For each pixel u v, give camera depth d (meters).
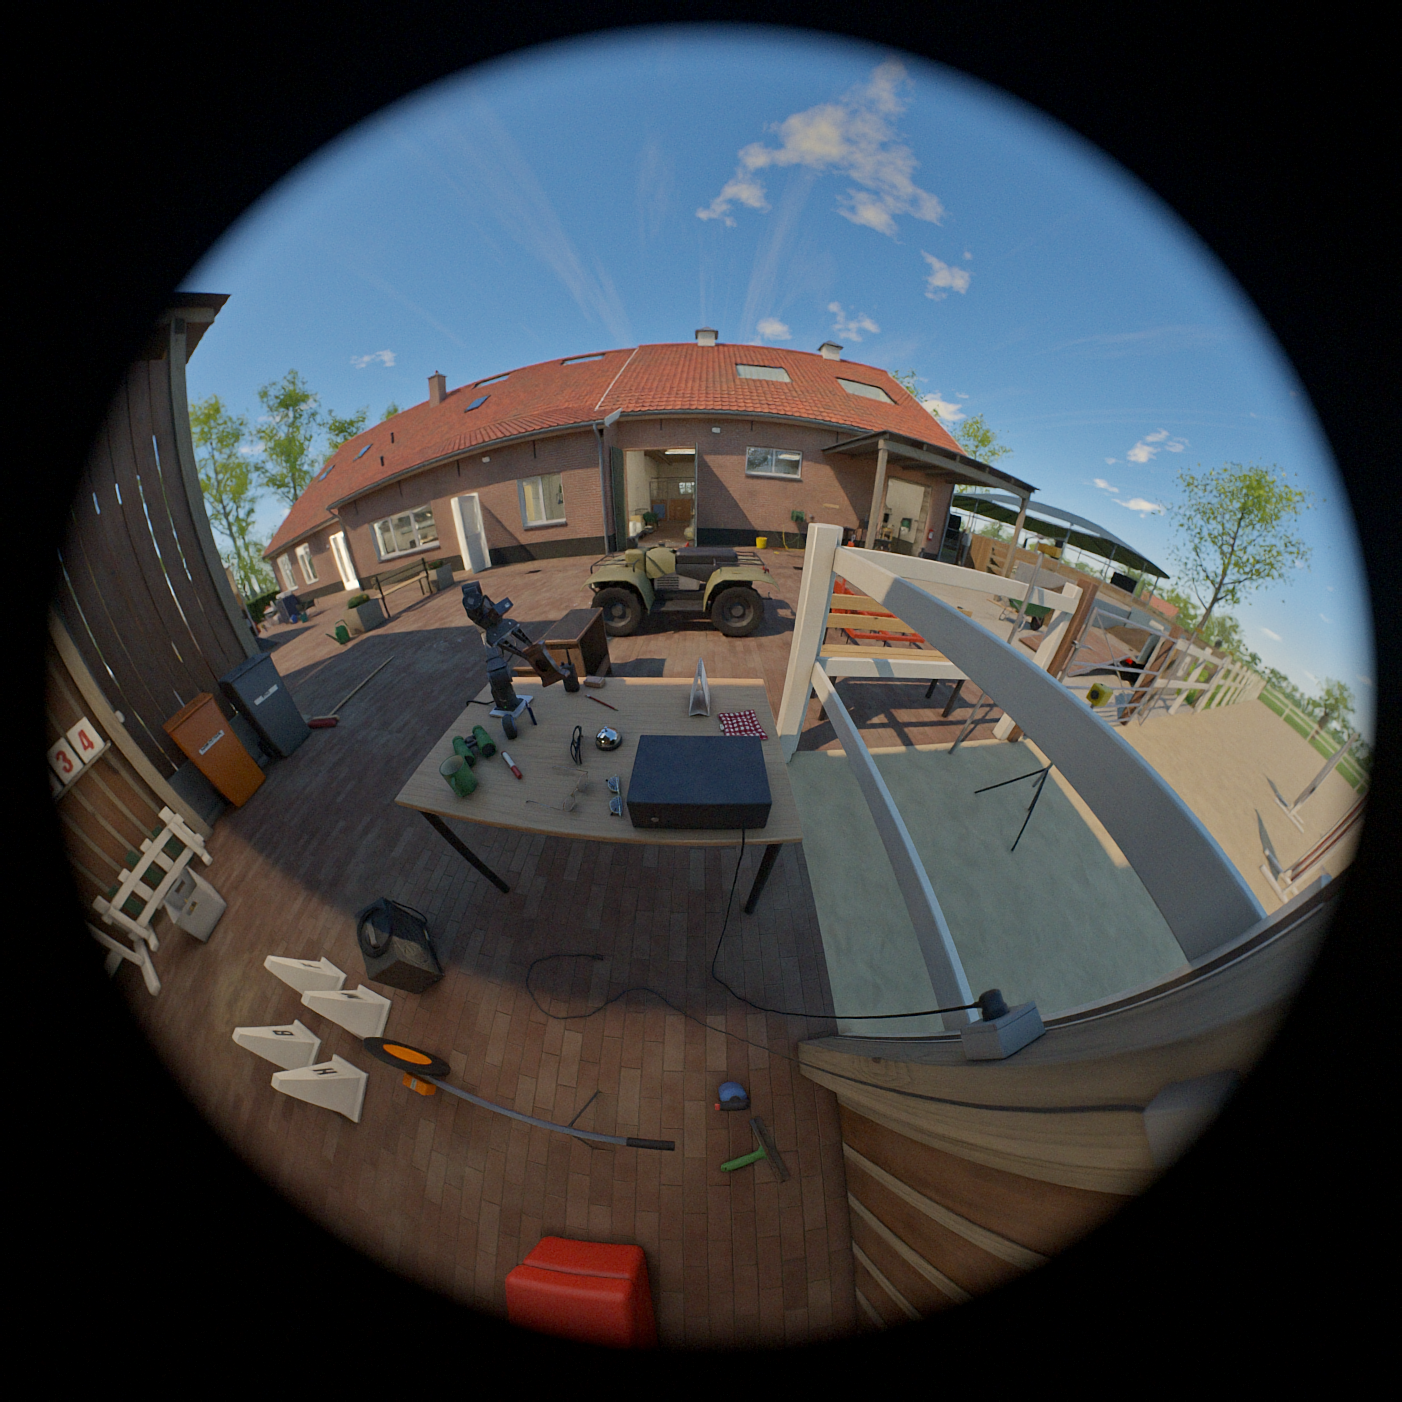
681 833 0.688
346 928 0.698
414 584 6.653
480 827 1.348
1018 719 0.385
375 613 3.904
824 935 1.020
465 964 0.789
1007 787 1.564
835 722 1.195
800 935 1.029
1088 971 0.539
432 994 0.644
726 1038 0.709
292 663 2.883
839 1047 0.483
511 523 6.809
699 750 0.768
